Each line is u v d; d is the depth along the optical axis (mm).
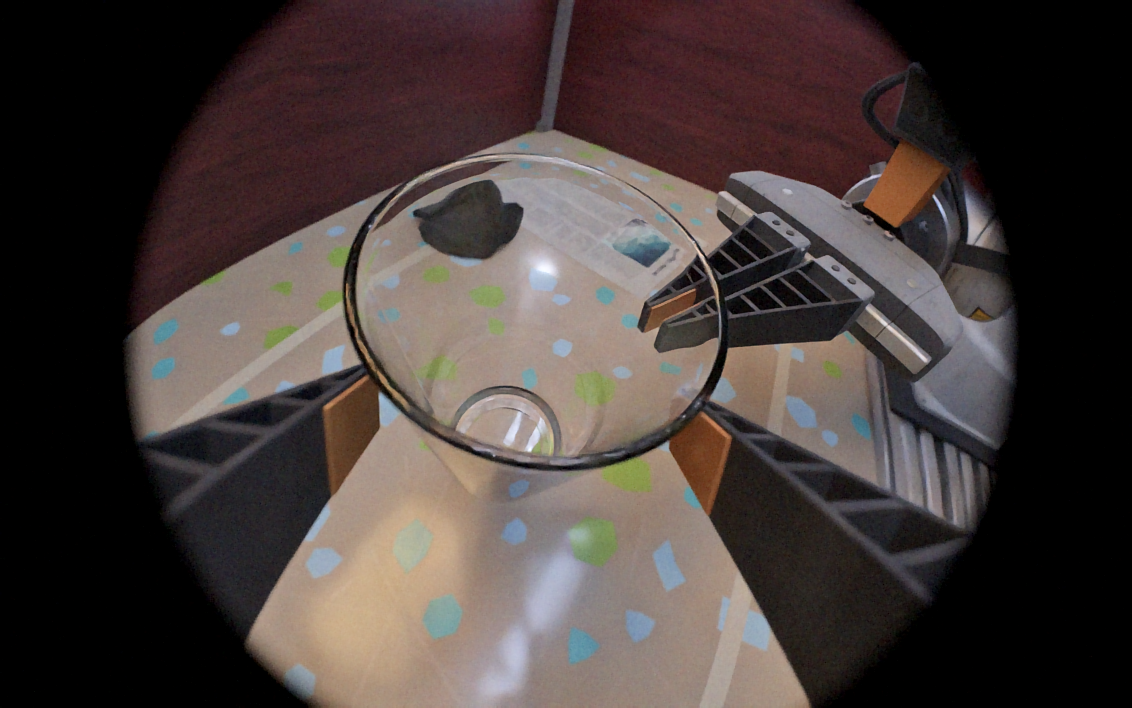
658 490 291
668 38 602
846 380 423
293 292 355
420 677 186
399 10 384
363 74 392
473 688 187
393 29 392
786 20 510
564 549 249
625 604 232
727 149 668
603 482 287
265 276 361
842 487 61
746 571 64
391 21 384
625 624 224
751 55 563
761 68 568
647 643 218
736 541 68
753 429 80
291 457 55
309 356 310
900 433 329
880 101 513
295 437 56
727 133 652
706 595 244
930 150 162
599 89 705
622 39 634
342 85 377
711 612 236
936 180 167
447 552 234
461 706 180
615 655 211
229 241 348
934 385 349
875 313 169
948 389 336
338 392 71
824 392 401
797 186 217
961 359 322
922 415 338
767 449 74
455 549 236
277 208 381
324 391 75
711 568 257
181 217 292
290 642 180
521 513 260
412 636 199
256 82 295
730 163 680
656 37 609
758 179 218
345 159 429
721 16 548
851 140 567
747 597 246
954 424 336
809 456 68
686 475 90
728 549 71
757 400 374
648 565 252
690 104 651
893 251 182
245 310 328
